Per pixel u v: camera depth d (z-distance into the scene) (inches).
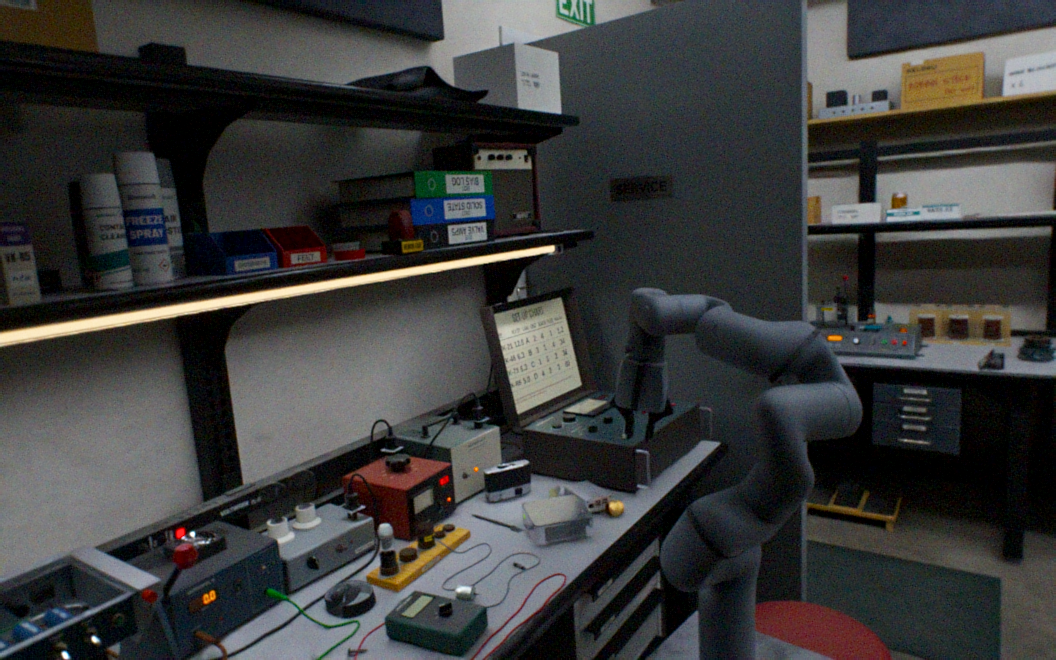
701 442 79.97
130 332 55.19
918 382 109.73
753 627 46.96
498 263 91.05
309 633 47.91
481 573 54.40
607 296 91.75
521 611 48.84
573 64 89.21
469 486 68.47
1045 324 126.36
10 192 48.13
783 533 81.23
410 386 81.87
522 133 86.47
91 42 40.43
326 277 51.39
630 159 86.19
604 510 64.08
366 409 76.31
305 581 53.84
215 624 47.33
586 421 74.55
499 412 95.18
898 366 109.85
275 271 48.69
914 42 128.50
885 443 113.31
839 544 117.68
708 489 86.72
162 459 57.71
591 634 65.86
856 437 142.98
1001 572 105.99
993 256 129.02
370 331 76.36
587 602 64.98
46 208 49.98
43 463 50.45
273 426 66.55
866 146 132.99
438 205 63.36
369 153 75.20
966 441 136.58
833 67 138.66
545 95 79.52
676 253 84.27
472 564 55.62
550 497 67.83
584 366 86.83
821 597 102.50
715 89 77.78
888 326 120.44
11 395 48.64
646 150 84.57
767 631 60.64
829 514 128.79
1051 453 129.16
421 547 57.48
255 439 64.97
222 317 56.31
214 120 52.51
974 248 130.47
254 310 64.37
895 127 134.38
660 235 85.26
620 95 85.60
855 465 144.01
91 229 40.26
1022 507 105.43
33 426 49.83
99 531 53.81
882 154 131.97
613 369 93.05
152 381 56.79
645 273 87.49
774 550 82.31
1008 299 128.84
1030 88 114.13
